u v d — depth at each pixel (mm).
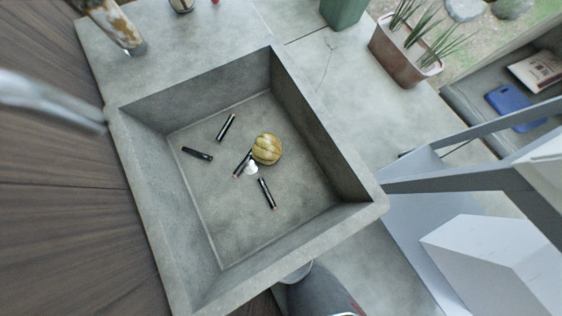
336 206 457
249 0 463
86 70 411
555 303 488
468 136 752
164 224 325
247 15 450
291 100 466
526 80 1184
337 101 1244
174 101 430
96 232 248
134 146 360
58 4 449
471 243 644
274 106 563
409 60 1126
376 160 1138
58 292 187
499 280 556
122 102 376
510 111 1145
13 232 180
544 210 283
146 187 332
